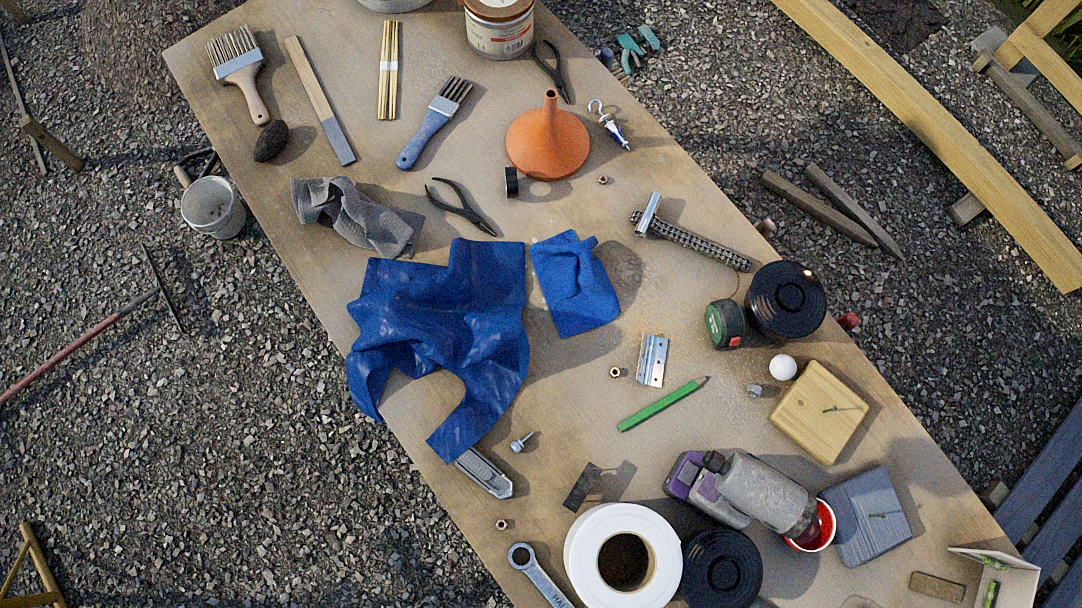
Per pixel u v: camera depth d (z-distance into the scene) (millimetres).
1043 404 1771
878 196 1978
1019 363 1812
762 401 948
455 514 884
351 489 1648
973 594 859
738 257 1022
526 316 979
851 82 2124
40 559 1510
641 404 942
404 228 973
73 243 1836
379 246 998
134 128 1980
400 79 1112
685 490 853
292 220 1019
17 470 1611
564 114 1039
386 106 1090
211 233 1756
